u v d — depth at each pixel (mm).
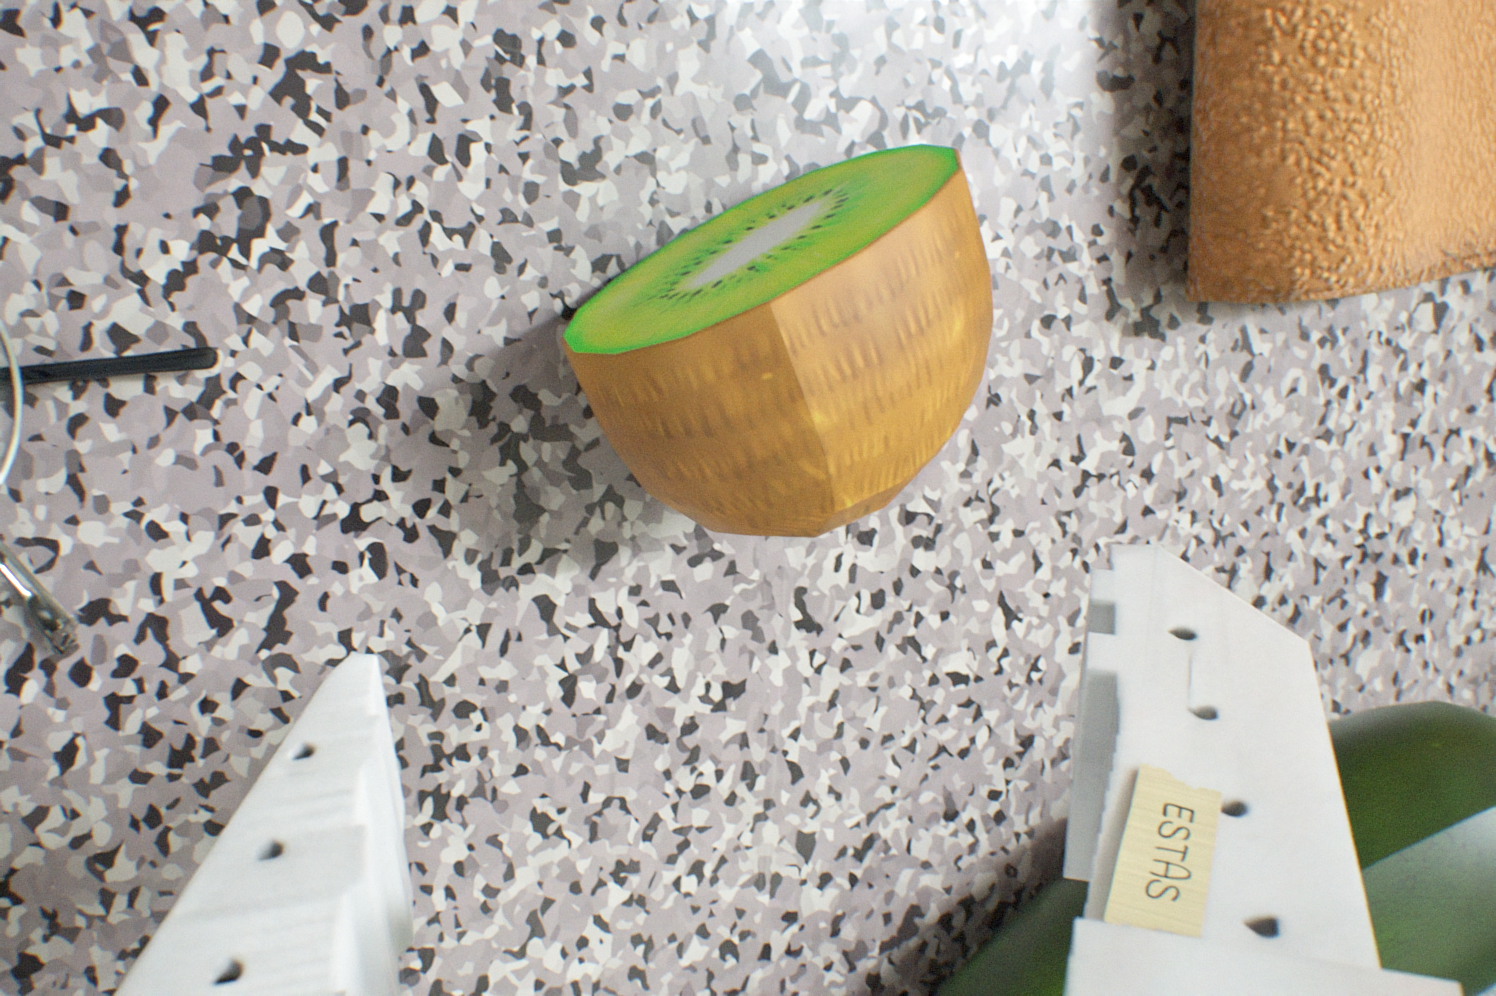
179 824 182
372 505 185
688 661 207
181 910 81
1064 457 227
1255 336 238
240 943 78
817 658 215
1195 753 88
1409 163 206
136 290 170
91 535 172
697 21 191
